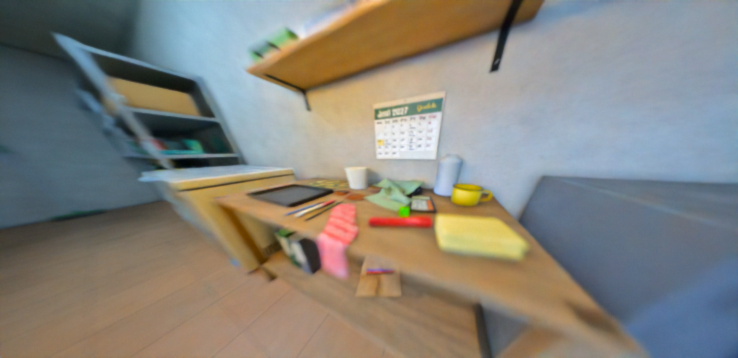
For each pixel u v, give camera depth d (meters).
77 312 0.658
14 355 0.519
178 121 1.133
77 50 0.706
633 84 0.328
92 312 0.657
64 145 1.626
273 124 0.948
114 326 0.602
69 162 1.661
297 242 0.566
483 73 0.424
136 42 1.273
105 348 0.533
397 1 0.301
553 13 0.332
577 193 0.321
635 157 0.371
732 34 0.263
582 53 0.338
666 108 0.323
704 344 0.183
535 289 0.173
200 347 0.531
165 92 0.970
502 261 0.218
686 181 0.354
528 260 0.219
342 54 0.462
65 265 0.945
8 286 0.798
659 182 0.337
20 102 1.434
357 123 0.676
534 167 0.467
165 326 0.598
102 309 0.669
